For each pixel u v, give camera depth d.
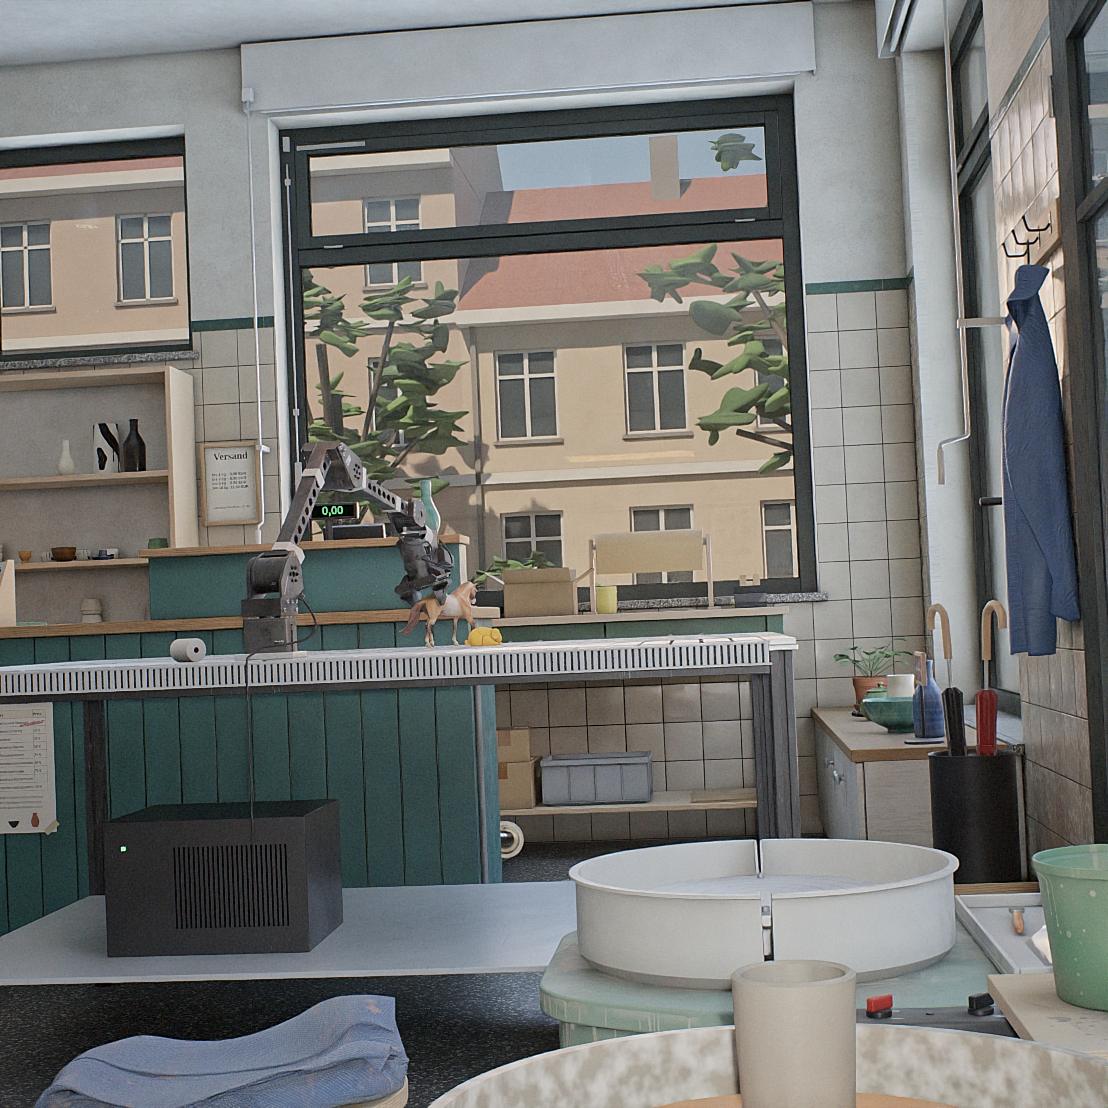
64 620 7.097
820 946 1.857
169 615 4.654
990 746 4.291
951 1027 1.685
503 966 3.259
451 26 6.971
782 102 7.063
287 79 7.003
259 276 7.075
